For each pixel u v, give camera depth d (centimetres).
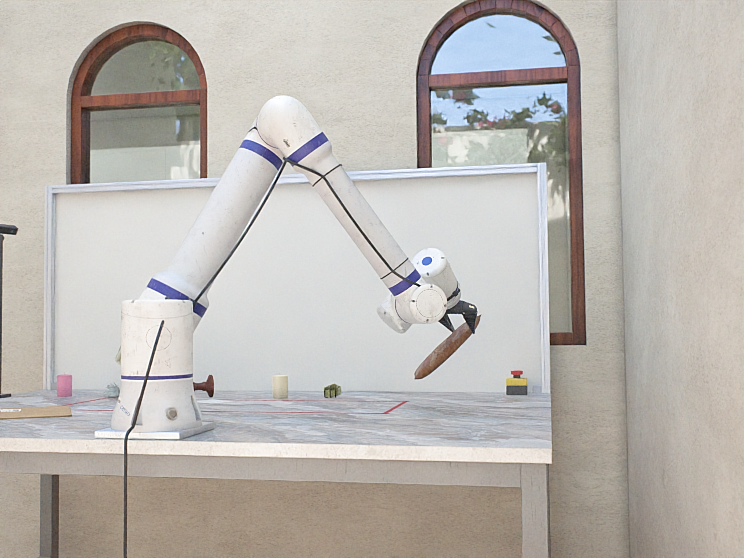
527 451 165.4
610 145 305.6
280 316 312.2
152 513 330.6
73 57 345.3
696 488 173.2
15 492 341.4
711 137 153.0
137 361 186.0
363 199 211.4
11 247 346.5
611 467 300.6
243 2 333.2
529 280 294.8
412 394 290.1
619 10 298.1
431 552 310.6
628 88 276.0
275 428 199.6
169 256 322.0
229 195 213.5
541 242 291.6
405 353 302.3
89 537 334.8
